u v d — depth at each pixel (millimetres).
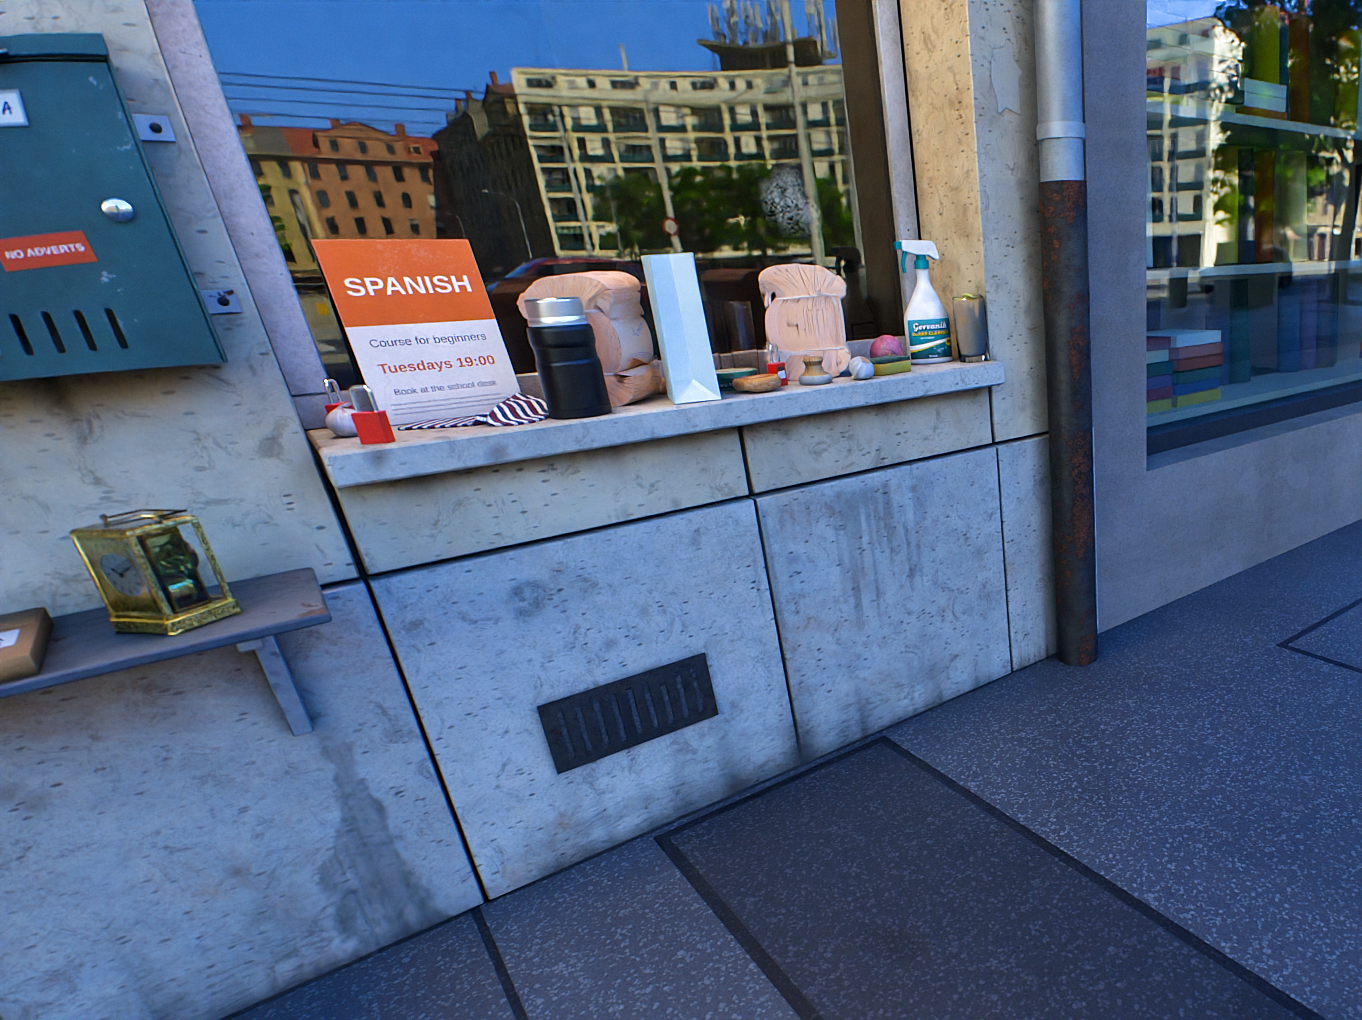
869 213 2620
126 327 967
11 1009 1119
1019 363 2046
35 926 1118
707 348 1486
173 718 1161
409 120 2094
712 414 1509
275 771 1251
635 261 2909
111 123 921
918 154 1955
